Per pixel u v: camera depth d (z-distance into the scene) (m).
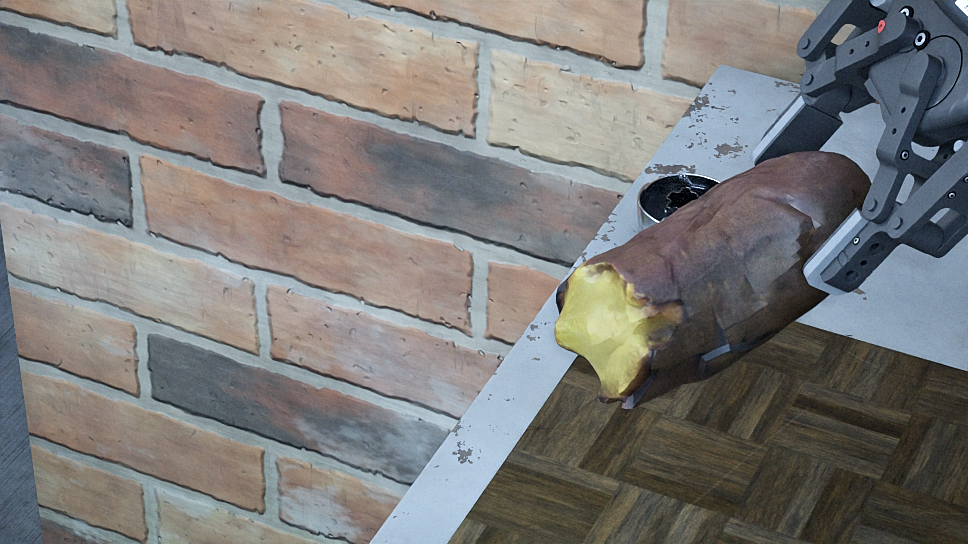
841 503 0.973
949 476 0.988
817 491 0.979
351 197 1.460
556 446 0.999
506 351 1.476
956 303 1.088
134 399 1.664
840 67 0.938
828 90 0.955
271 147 1.466
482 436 1.005
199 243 1.544
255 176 1.487
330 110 1.427
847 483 0.983
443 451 0.996
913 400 1.029
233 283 1.551
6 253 1.635
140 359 1.636
